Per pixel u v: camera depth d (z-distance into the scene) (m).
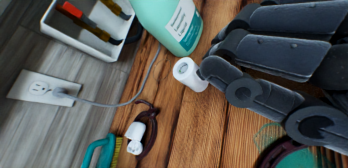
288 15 0.059
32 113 0.280
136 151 0.266
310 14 0.053
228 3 0.277
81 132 0.357
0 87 0.244
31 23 0.272
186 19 0.240
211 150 0.194
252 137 0.167
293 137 0.058
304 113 0.053
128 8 0.452
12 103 0.257
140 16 0.212
